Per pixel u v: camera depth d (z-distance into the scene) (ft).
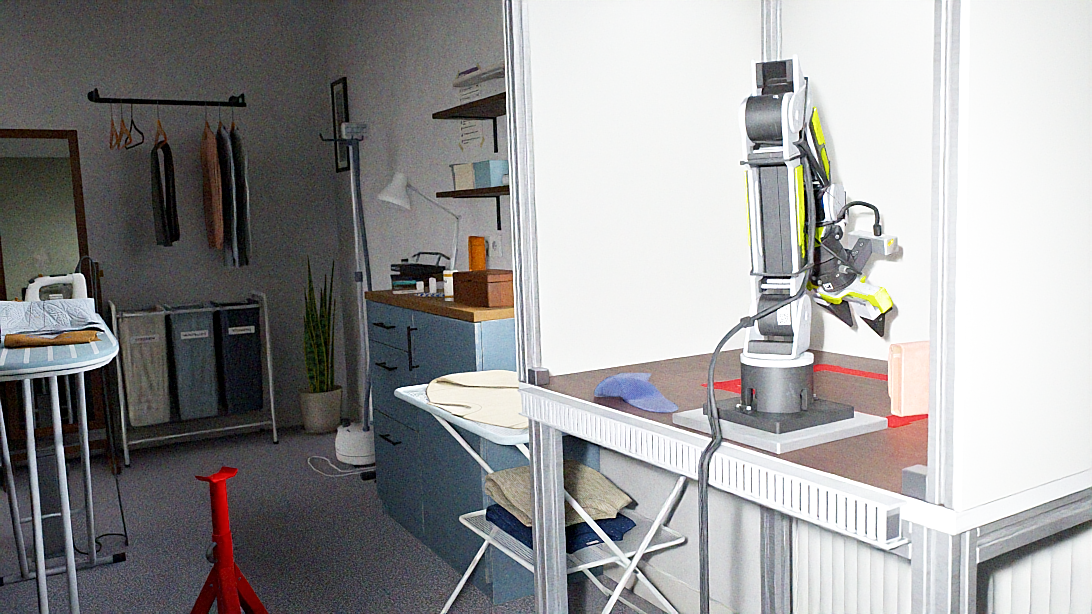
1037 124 2.764
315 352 15.864
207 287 15.754
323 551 10.280
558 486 5.089
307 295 16.666
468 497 8.846
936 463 2.766
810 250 3.801
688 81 5.583
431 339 9.347
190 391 14.691
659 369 5.312
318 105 16.490
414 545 10.368
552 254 5.156
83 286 9.780
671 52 5.495
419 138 12.877
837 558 6.079
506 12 4.850
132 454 14.986
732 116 5.797
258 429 16.364
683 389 4.700
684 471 3.698
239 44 15.704
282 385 16.562
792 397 3.684
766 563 6.161
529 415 4.821
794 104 3.549
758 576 7.293
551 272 5.162
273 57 16.015
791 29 5.765
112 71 14.729
